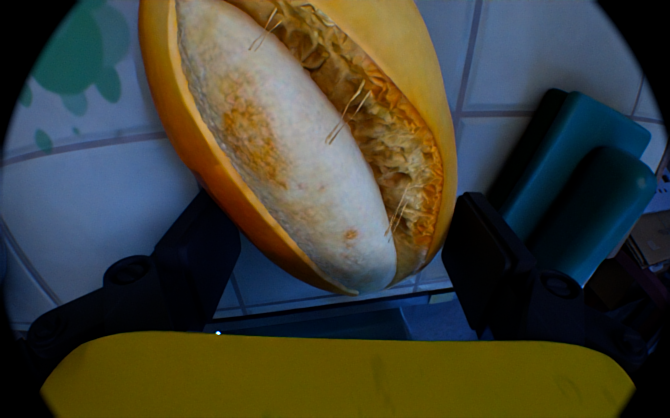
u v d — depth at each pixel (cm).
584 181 11.8
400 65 5.8
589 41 10.6
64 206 11.6
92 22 7.8
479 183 14.4
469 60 10.7
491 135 12.8
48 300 14.8
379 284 9.8
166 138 10.7
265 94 5.3
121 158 10.9
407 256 9.6
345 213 6.9
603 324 6.3
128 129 10.2
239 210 7.5
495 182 14.6
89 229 12.5
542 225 14.3
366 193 7.1
